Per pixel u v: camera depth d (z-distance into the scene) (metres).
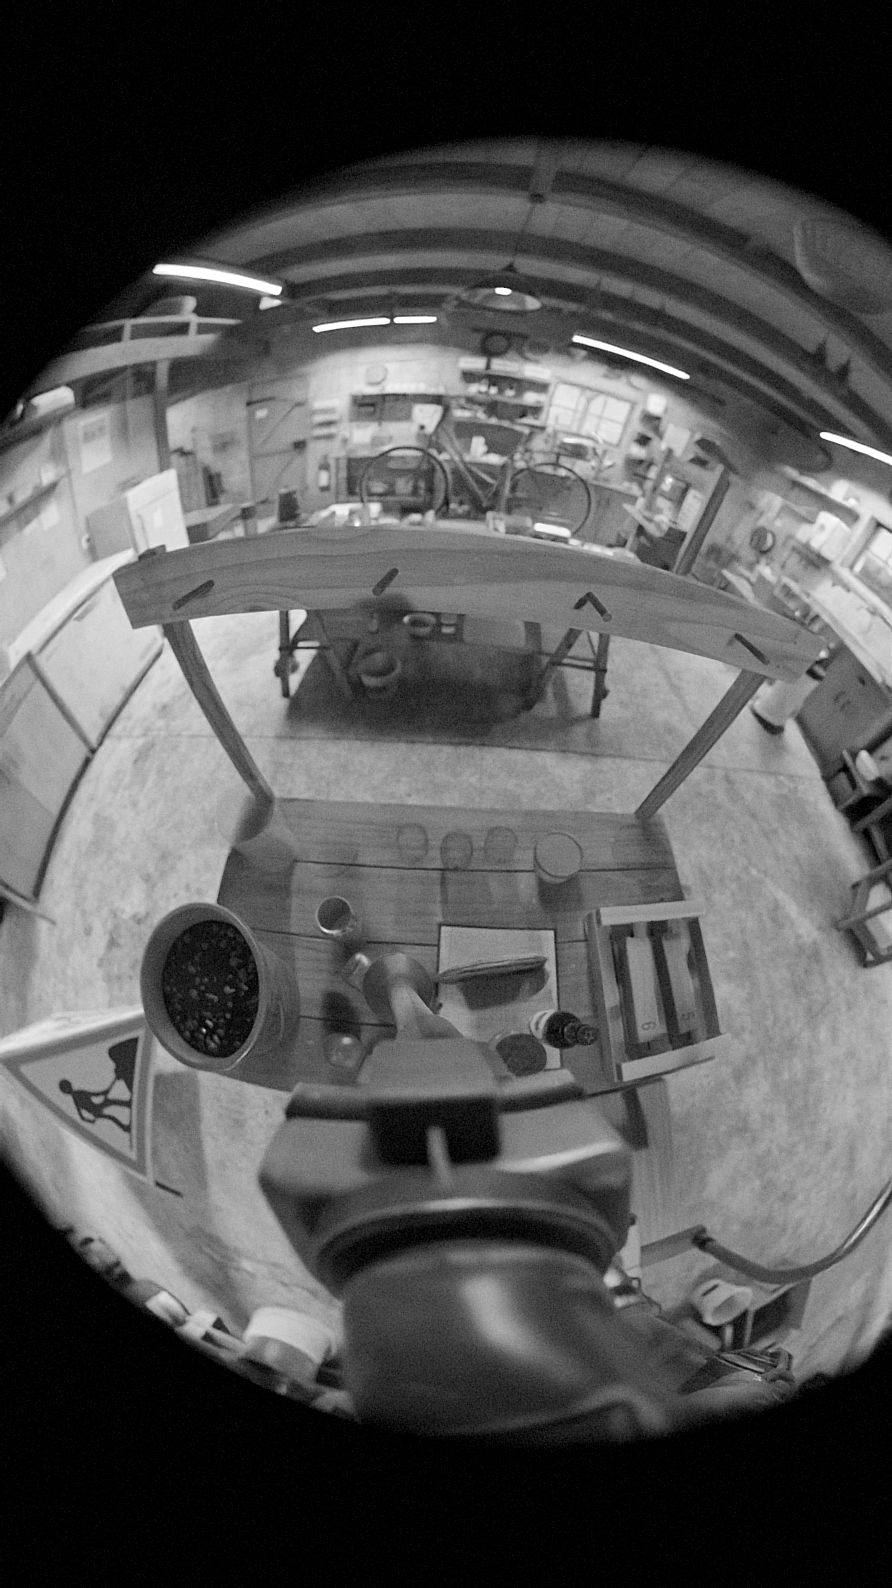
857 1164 0.823
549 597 0.351
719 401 2.467
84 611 0.778
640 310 1.080
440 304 1.220
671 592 0.350
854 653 2.076
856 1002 1.420
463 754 1.752
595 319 1.483
